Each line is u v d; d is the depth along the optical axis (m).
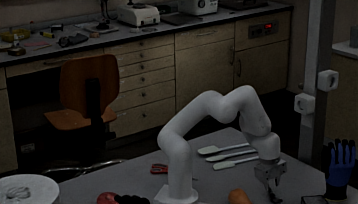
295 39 4.870
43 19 4.205
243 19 4.526
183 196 1.857
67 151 4.198
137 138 4.336
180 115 1.913
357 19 4.288
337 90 3.794
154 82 4.193
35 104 4.379
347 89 3.721
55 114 3.573
